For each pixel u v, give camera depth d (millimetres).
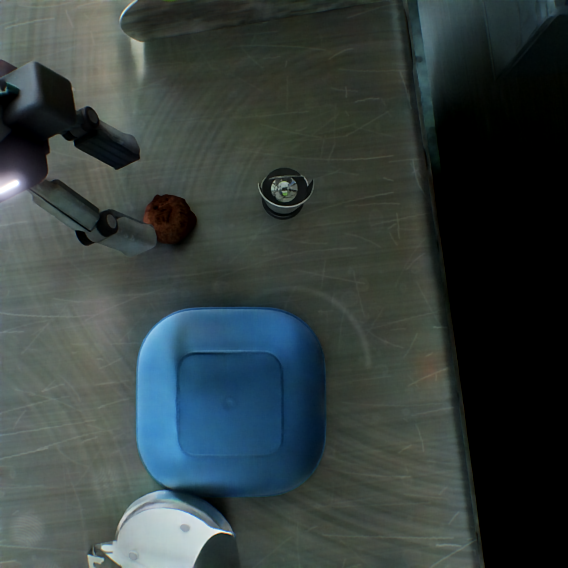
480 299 1269
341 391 634
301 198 593
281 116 646
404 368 636
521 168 1018
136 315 635
